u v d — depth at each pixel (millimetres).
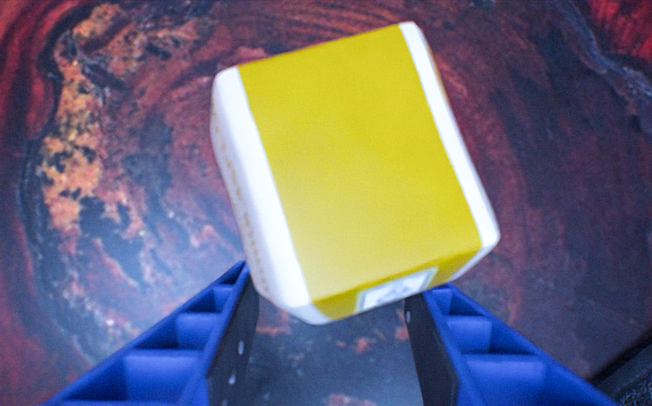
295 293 69
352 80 75
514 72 189
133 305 163
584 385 76
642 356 167
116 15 184
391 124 74
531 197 180
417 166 73
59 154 172
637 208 181
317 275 69
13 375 157
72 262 165
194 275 167
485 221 72
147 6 185
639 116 189
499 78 188
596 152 185
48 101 175
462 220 72
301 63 75
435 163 73
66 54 179
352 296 72
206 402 82
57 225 167
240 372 107
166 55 182
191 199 172
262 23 187
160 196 171
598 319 172
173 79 180
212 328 100
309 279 69
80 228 167
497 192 179
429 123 75
